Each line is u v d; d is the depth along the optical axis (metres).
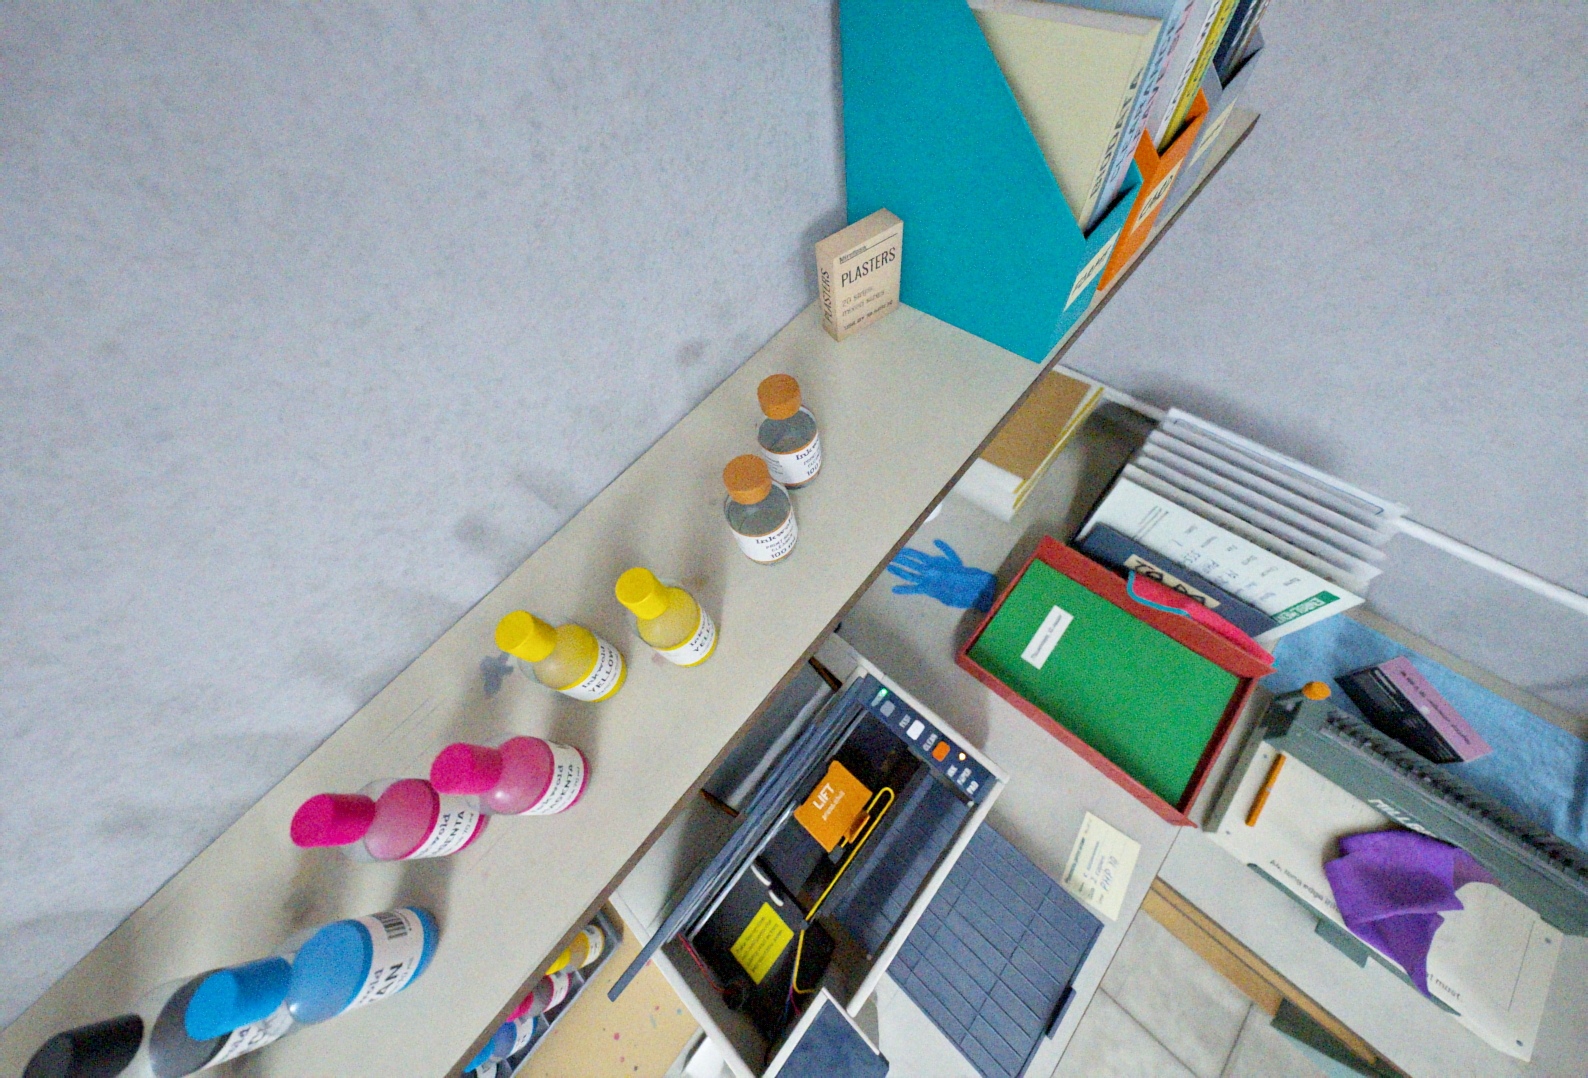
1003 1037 0.634
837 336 0.527
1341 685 0.930
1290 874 0.791
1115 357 0.974
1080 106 0.334
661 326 0.437
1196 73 0.396
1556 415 0.638
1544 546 0.739
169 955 0.349
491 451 0.382
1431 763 0.788
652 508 0.468
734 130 0.389
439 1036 0.310
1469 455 0.723
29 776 0.282
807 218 0.498
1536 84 0.492
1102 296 0.517
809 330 0.549
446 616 0.433
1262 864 0.801
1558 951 0.717
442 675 0.419
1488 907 0.746
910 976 0.672
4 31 0.170
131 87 0.193
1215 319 0.816
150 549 0.268
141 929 0.359
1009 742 0.821
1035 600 0.912
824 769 0.742
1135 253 0.539
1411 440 0.756
